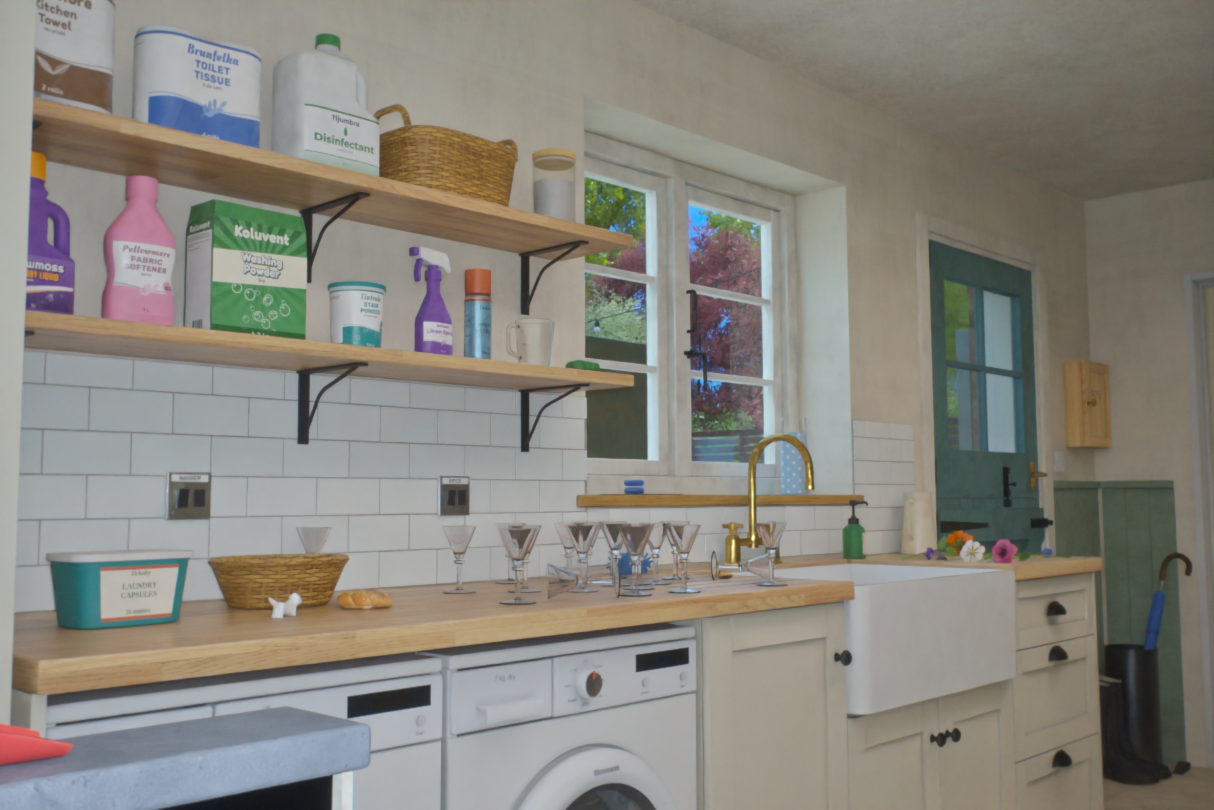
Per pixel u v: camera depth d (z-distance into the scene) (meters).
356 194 2.199
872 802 2.616
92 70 1.871
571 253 2.753
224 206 2.032
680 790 2.186
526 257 2.756
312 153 2.148
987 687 3.021
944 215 4.281
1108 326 5.122
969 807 2.931
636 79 3.100
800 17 3.215
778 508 3.421
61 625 1.700
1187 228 4.918
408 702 1.754
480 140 2.392
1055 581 3.355
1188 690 4.812
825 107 3.752
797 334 3.907
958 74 3.653
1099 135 4.275
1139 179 4.869
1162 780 4.546
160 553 1.734
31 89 1.394
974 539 4.263
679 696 2.200
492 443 2.653
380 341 2.237
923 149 4.198
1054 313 4.924
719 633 2.255
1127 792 4.364
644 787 2.052
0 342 1.352
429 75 2.600
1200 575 4.802
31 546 1.928
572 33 2.936
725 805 2.236
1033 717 3.218
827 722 2.502
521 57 2.805
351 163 2.204
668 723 2.173
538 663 1.947
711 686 2.228
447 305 2.596
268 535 2.238
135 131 1.852
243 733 0.552
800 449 3.142
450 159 2.337
